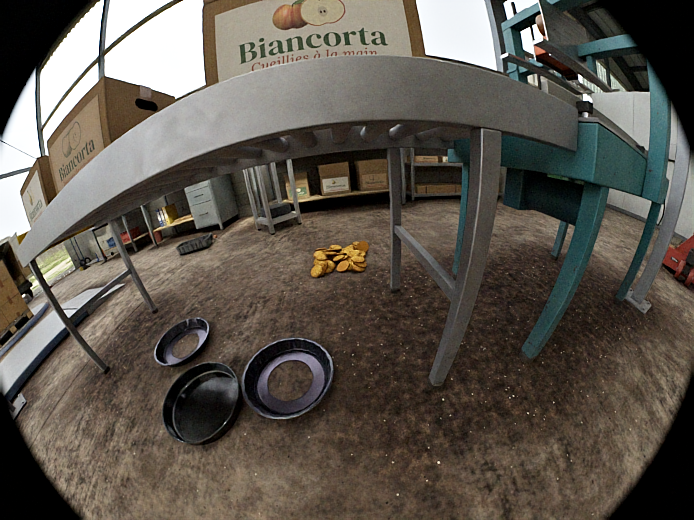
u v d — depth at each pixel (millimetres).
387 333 708
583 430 206
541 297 698
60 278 2456
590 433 186
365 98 183
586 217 250
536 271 879
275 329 783
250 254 1563
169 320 860
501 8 1347
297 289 1035
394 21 191
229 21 165
